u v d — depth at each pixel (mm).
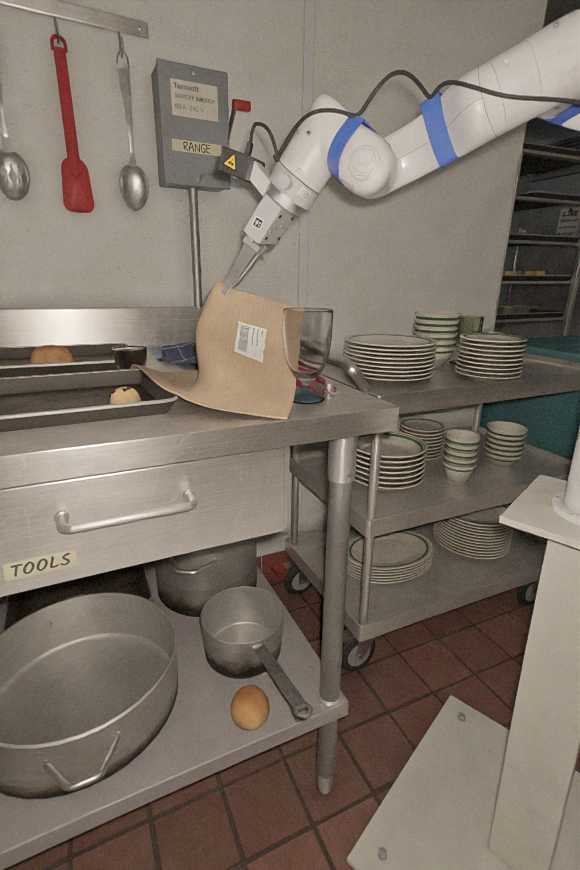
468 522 1568
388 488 1308
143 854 963
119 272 1252
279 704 981
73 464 576
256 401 712
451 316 1444
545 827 875
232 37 1209
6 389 794
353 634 1305
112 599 1115
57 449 563
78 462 577
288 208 714
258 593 1168
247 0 1201
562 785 834
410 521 1230
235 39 1213
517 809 904
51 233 1165
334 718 984
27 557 597
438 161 694
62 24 1067
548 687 809
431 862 949
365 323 1618
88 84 1114
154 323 1285
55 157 1126
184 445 629
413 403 1117
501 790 918
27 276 1170
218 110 1161
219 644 1006
